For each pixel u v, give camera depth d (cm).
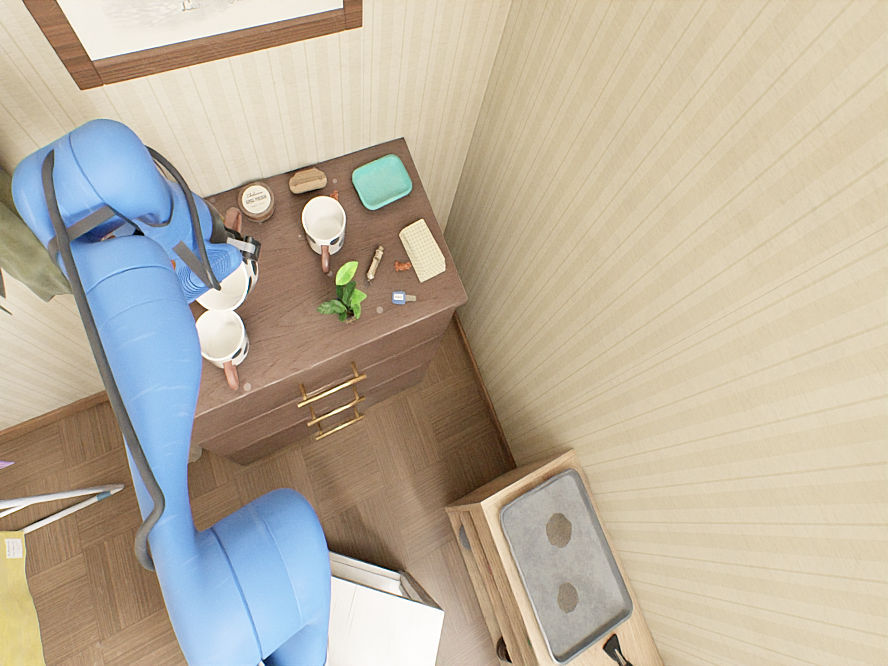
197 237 51.4
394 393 170.1
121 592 147.9
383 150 115.1
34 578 144.9
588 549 121.5
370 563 153.2
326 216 106.2
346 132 107.2
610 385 104.2
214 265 55.2
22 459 152.8
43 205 36.2
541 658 112.8
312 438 170.7
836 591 67.2
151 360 34.4
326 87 93.9
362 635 91.0
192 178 97.9
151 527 30.9
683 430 86.7
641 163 77.5
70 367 136.7
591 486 126.0
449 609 163.6
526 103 102.6
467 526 151.1
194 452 154.5
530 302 127.7
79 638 142.9
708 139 65.2
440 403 182.8
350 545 163.4
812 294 58.3
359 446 172.9
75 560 148.0
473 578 163.4
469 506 133.0
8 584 103.9
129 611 147.0
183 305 38.0
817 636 72.5
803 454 65.7
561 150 96.1
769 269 62.5
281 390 106.2
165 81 77.8
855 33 47.1
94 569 148.3
